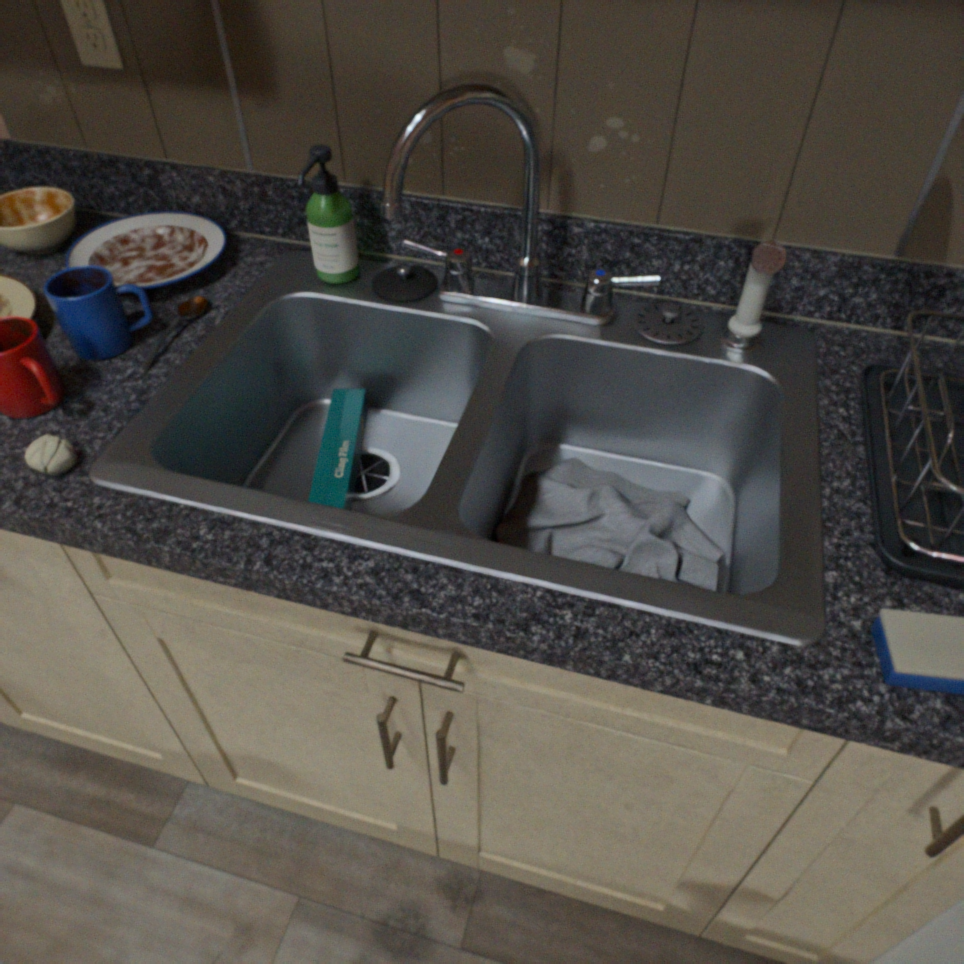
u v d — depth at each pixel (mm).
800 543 791
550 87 972
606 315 1054
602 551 1005
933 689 673
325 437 1106
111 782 1538
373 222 1164
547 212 1087
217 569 787
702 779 887
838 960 1160
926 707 667
